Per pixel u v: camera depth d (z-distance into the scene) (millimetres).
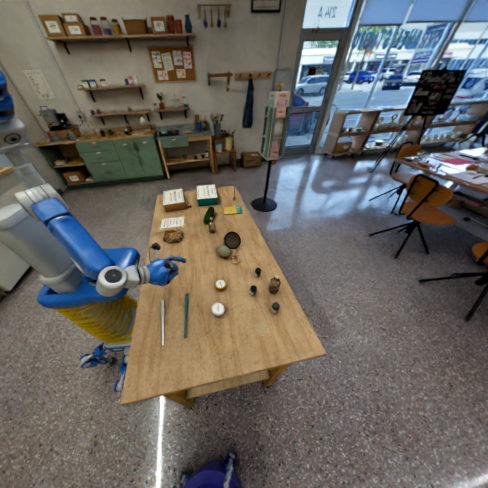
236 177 3710
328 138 4165
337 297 1633
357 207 2704
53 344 1434
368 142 4686
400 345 1328
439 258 1917
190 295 757
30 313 1641
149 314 702
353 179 3415
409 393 1129
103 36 2518
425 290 1648
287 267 1912
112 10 2532
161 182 3680
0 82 445
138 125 3452
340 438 1002
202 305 721
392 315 1493
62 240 494
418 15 3172
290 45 3117
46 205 516
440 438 987
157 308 720
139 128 3484
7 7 2363
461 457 936
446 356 1266
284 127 2048
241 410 1104
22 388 1230
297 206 2793
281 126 2068
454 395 1114
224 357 583
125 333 1205
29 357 1371
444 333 1376
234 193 1302
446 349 1297
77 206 3083
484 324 1411
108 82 3004
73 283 816
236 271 841
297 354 581
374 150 4286
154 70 3002
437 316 1472
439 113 3049
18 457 1000
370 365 1245
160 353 600
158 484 913
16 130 550
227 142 3577
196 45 2909
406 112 2979
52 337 1475
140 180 3756
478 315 1464
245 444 1000
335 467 929
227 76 3088
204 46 2933
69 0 2414
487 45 3730
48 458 992
